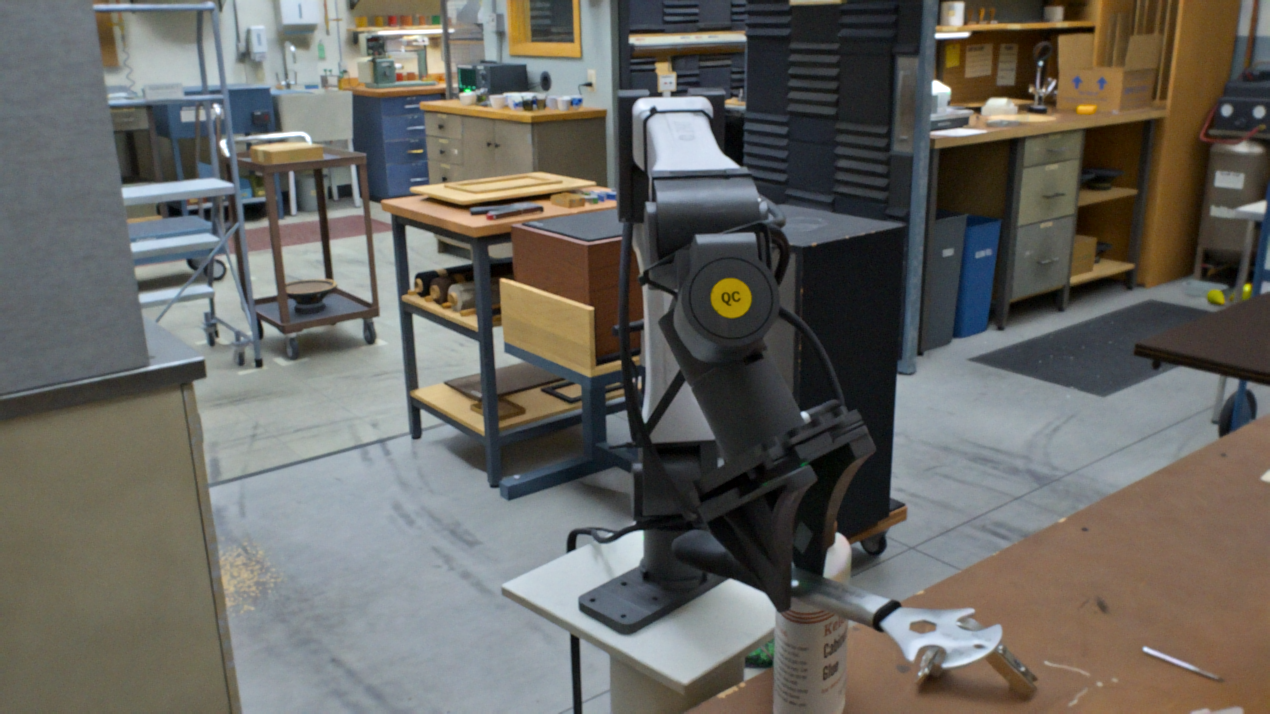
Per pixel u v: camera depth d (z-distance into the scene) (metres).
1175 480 1.271
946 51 5.202
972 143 4.843
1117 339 4.719
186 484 1.769
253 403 4.131
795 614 0.799
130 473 1.710
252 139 4.850
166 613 1.796
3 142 1.503
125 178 7.583
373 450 3.665
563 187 3.504
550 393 3.617
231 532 3.099
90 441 1.662
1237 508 1.198
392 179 8.254
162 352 1.759
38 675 1.692
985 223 4.807
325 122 7.958
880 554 2.886
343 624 2.620
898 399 4.053
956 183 4.950
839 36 4.240
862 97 4.210
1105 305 5.260
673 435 0.957
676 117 0.858
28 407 1.589
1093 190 5.360
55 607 1.685
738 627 0.960
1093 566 1.080
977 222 4.839
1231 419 3.459
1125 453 3.532
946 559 2.877
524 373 3.807
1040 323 4.983
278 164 4.370
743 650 0.931
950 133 4.367
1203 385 4.143
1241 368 0.792
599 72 5.763
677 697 1.002
